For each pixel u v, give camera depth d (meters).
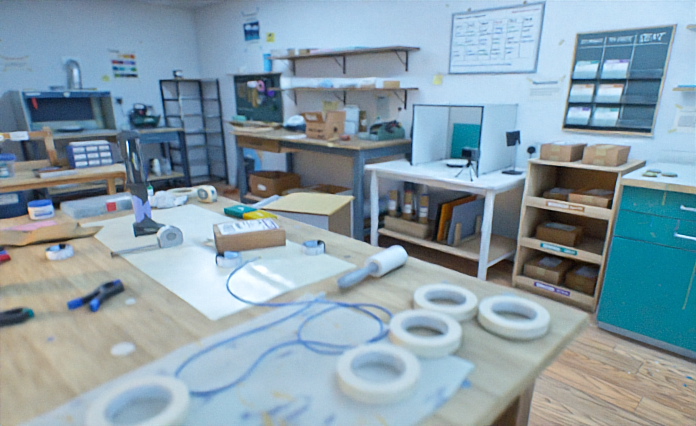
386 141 3.332
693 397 1.749
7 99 4.374
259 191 4.261
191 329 0.800
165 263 1.103
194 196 1.784
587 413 1.666
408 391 0.616
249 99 4.954
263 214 1.452
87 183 4.686
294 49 3.930
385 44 3.496
